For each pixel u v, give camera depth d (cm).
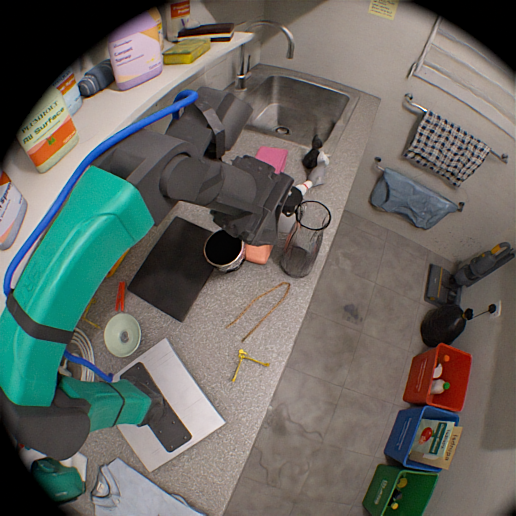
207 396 57.0
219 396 57.3
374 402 148.5
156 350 57.1
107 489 44.3
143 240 67.1
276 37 89.0
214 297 64.5
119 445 49.6
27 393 12.0
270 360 61.3
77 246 14.8
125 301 61.3
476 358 129.9
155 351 57.0
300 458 133.8
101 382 31.3
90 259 16.3
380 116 114.1
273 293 66.5
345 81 102.9
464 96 81.0
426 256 185.8
